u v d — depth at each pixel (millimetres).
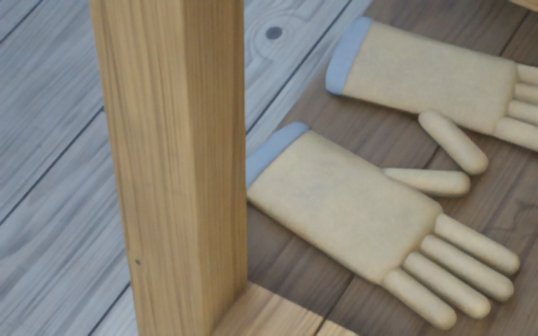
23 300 1324
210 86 828
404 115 1193
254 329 1057
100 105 1475
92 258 1356
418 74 1193
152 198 919
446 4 1275
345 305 1073
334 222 1095
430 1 1277
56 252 1359
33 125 1455
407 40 1219
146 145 870
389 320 1066
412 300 1060
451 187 1127
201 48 790
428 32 1253
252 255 1099
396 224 1094
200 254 949
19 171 1418
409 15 1265
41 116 1463
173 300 1021
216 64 822
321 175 1122
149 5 754
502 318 1071
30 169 1420
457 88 1185
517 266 1085
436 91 1183
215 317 1046
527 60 1236
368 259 1077
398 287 1066
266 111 1478
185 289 997
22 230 1373
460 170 1158
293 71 1514
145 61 798
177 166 870
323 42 1541
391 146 1171
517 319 1071
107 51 812
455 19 1264
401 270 1076
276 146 1138
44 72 1501
